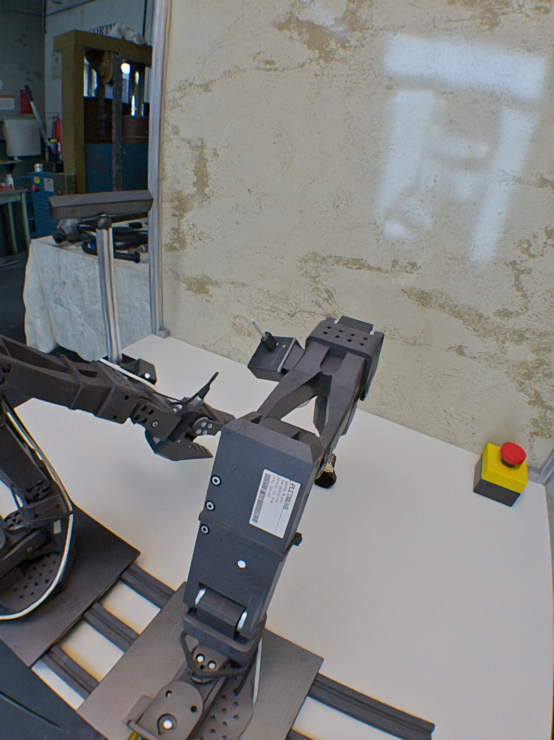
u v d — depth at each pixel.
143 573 0.365
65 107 1.754
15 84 2.971
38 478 0.278
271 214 0.608
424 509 0.511
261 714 0.263
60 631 0.292
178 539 0.429
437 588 0.406
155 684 0.271
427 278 0.541
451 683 0.312
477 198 0.458
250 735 0.247
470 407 0.596
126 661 0.283
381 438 0.635
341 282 0.607
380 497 0.523
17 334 2.322
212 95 0.552
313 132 0.515
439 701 0.296
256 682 0.271
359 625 0.364
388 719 0.268
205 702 0.223
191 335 0.814
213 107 0.561
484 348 0.545
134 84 2.015
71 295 1.519
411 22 0.385
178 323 0.816
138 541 0.418
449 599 0.394
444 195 0.477
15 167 3.405
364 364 0.276
